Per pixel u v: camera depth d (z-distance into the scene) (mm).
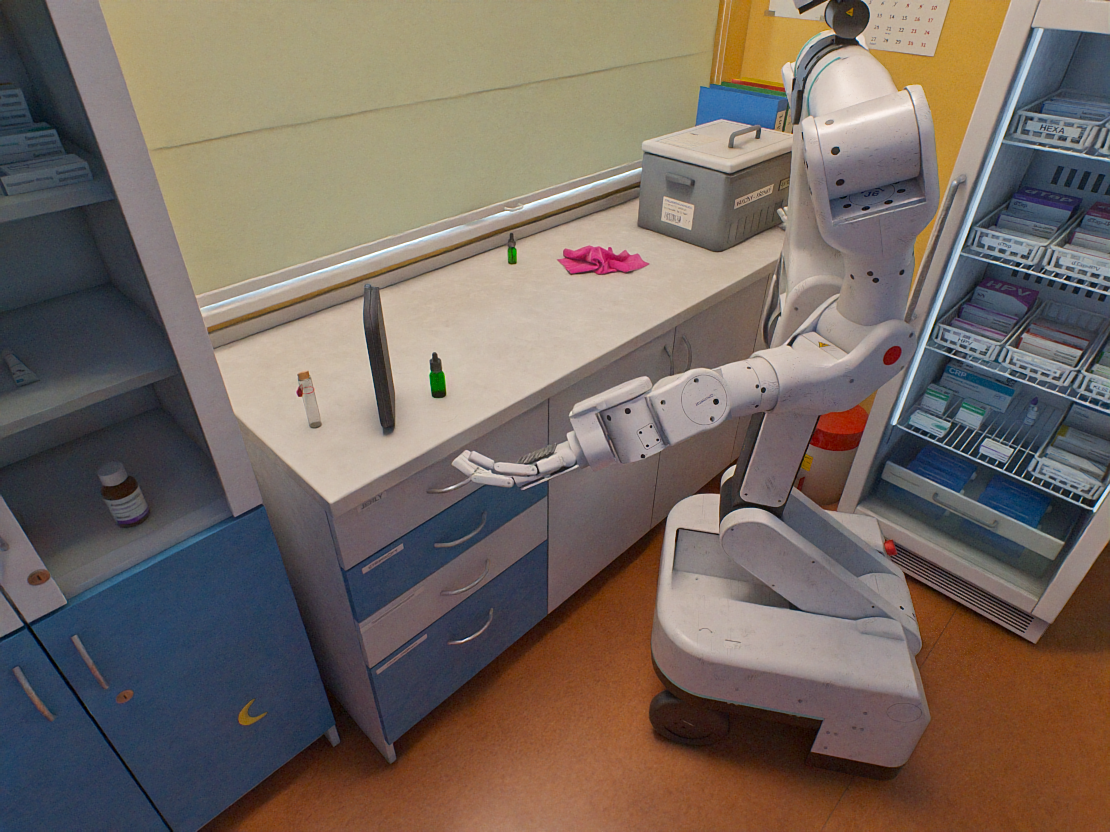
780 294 1261
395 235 1633
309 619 1554
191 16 1161
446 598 1443
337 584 1253
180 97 1199
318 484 1099
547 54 1744
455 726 1670
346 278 1566
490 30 1594
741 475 1399
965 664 1833
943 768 1605
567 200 1991
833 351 958
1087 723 1702
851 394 947
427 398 1301
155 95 1171
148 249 868
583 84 1875
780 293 1260
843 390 941
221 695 1274
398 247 1659
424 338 1486
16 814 1068
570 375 1392
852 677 1375
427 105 1555
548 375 1373
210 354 985
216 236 1340
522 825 1490
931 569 1982
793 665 1394
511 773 1580
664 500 2060
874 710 1400
